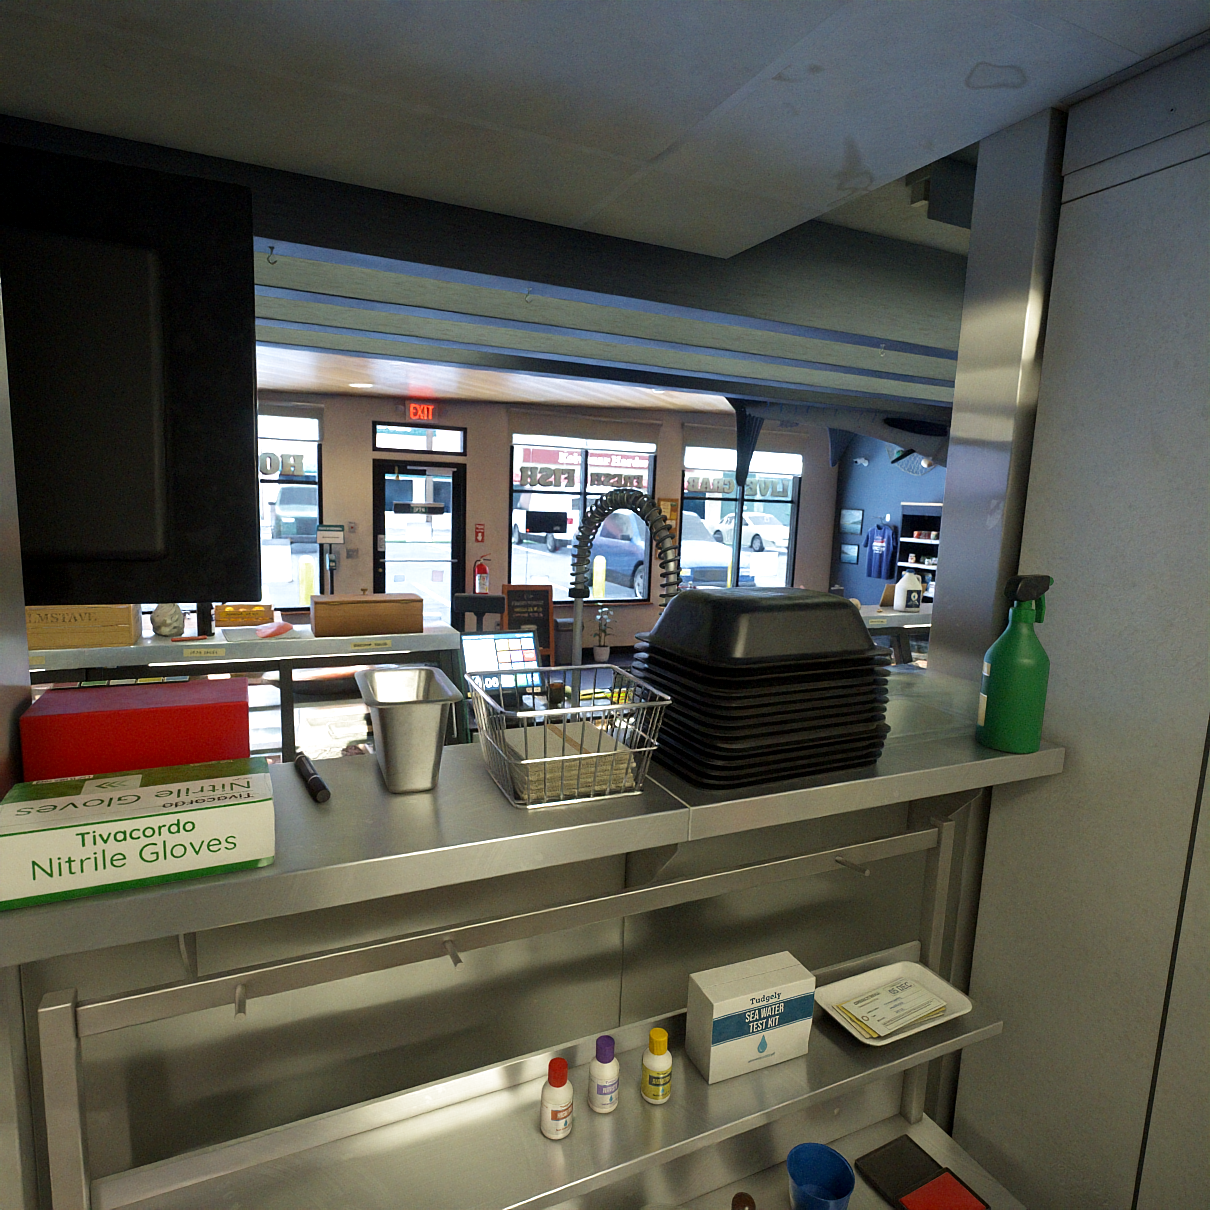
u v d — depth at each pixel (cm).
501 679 321.3
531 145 132.6
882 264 211.4
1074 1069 116.3
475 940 82.6
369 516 762.9
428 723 85.3
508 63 107.6
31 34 105.0
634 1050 95.0
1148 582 104.8
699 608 96.0
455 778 92.1
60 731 74.3
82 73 114.6
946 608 133.0
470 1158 78.7
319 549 747.0
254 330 95.8
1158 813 104.4
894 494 919.6
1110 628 109.6
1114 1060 110.8
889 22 95.3
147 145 137.6
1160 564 103.4
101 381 87.2
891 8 92.6
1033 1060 122.5
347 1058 88.9
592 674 797.7
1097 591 111.2
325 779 90.3
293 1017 85.5
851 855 105.2
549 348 256.7
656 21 96.9
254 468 96.1
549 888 97.1
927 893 114.4
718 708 89.6
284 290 186.9
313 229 150.8
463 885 91.9
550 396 737.4
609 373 309.8
